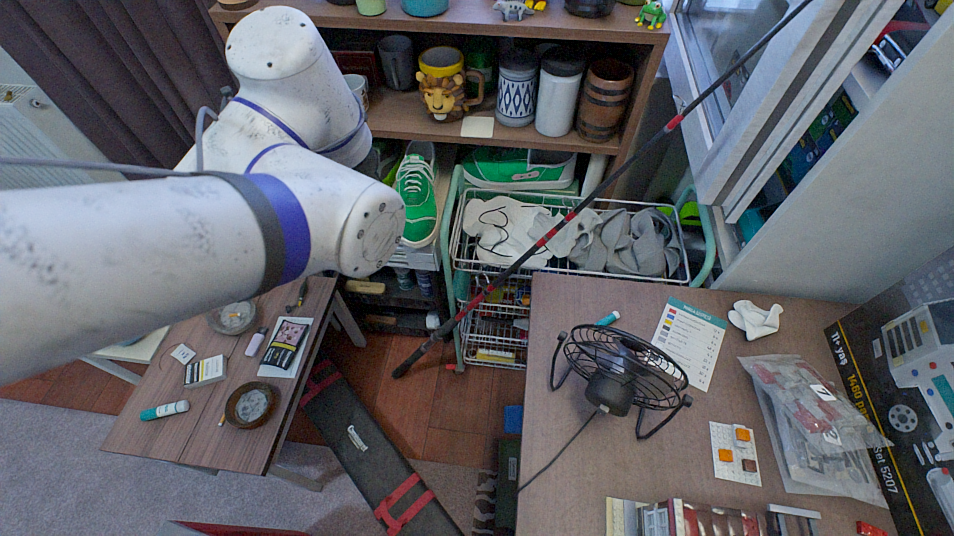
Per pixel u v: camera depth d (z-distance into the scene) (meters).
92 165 0.266
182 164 0.423
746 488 0.587
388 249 0.436
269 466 0.933
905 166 0.519
